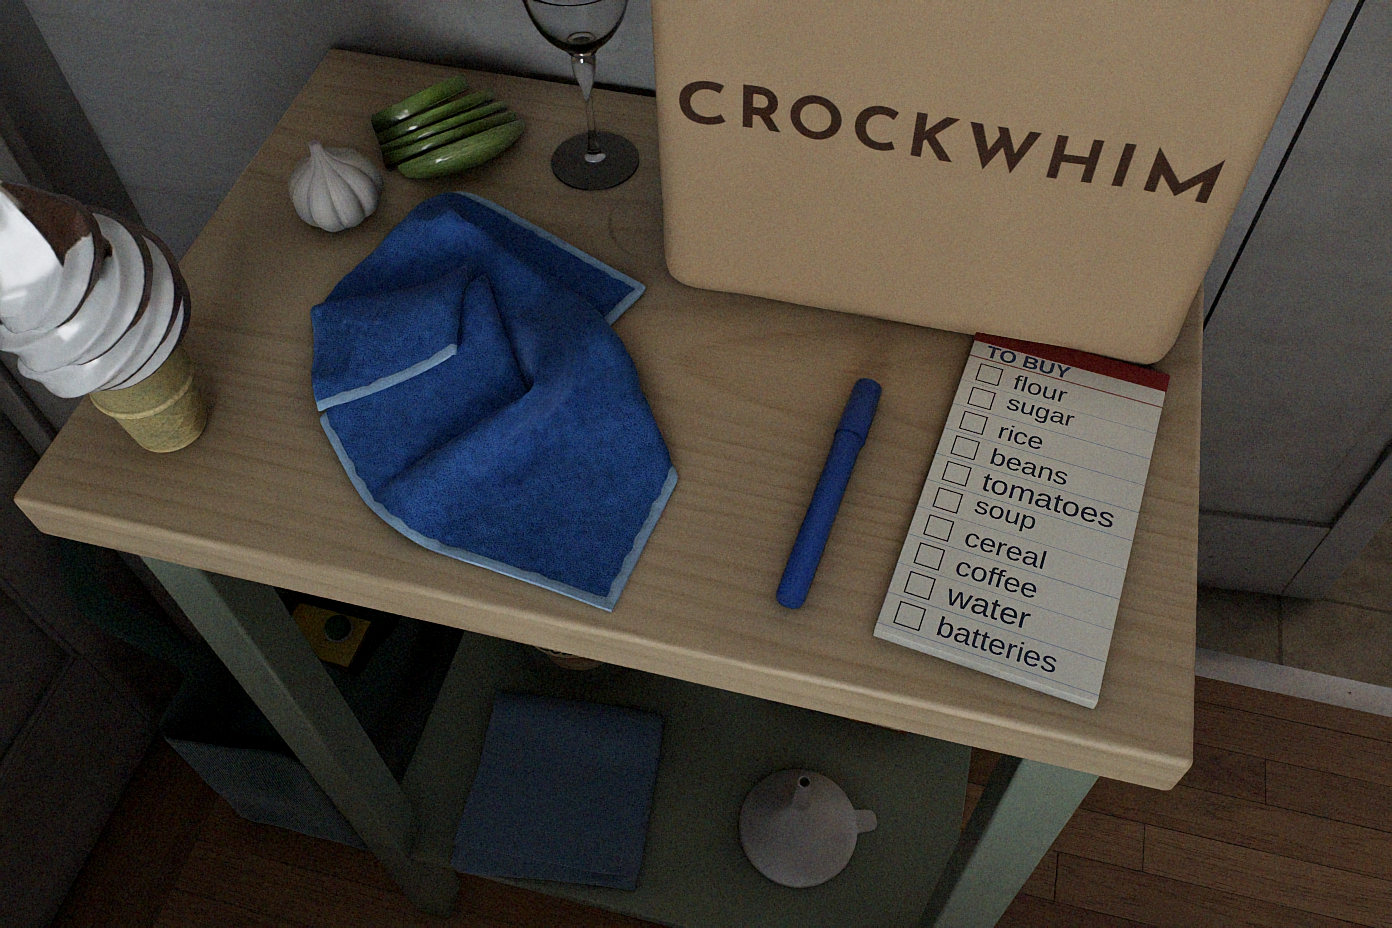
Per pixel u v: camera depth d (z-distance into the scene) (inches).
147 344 21.68
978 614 22.24
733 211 25.26
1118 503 23.61
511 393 25.17
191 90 36.38
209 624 30.19
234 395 25.90
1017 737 21.57
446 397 25.09
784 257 25.94
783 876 44.23
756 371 26.06
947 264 24.89
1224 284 32.78
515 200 29.32
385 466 24.45
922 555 22.99
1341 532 55.17
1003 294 25.18
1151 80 20.34
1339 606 60.49
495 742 47.31
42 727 48.94
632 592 22.94
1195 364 25.99
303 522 23.98
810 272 26.06
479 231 27.44
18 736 48.00
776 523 23.79
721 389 25.79
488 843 45.02
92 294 20.77
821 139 23.14
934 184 23.24
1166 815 54.46
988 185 22.92
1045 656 21.72
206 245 28.58
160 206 41.34
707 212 25.38
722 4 21.29
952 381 25.82
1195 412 25.23
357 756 38.75
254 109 36.36
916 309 26.09
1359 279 42.97
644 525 23.69
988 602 22.38
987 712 21.41
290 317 27.19
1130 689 21.62
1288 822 54.19
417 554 23.50
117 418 24.01
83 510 24.23
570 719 47.27
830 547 23.45
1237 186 21.63
